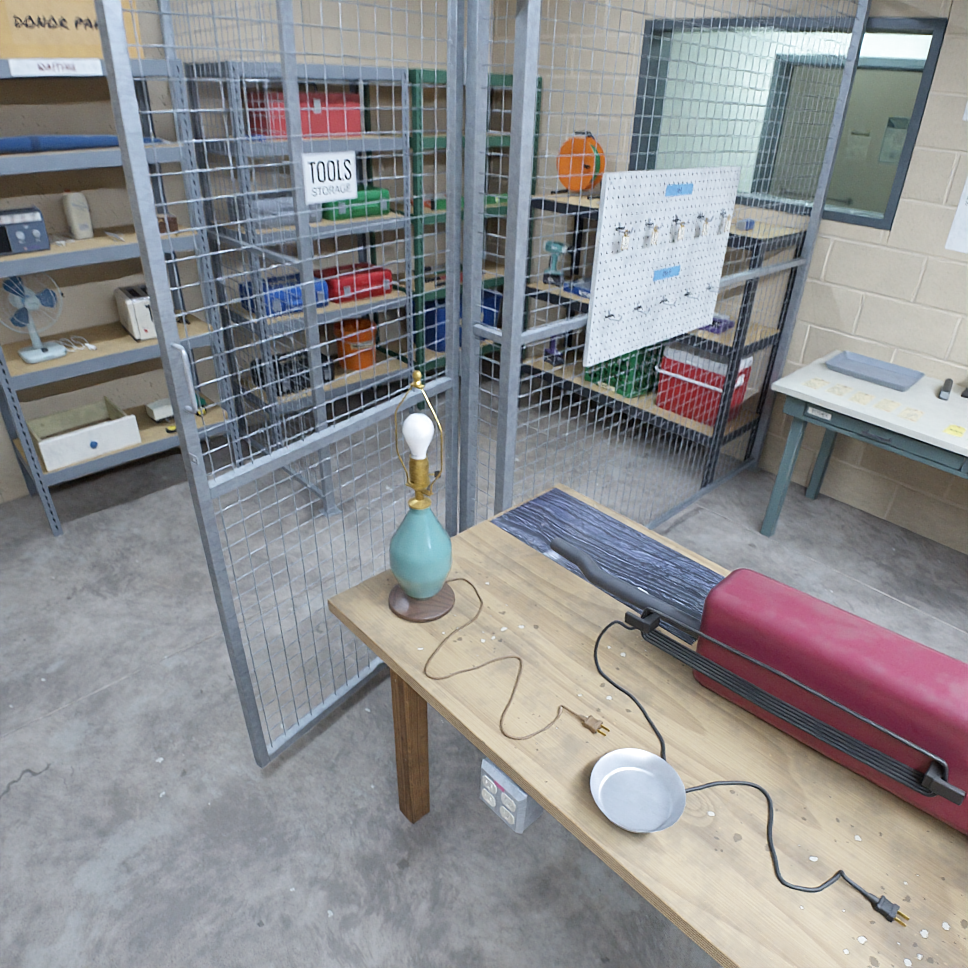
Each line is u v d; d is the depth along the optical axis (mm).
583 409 4172
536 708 1193
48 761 1883
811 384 2673
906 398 2591
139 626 2388
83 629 2360
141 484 3232
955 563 2887
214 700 2115
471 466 2164
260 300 3079
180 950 1472
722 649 1161
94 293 2979
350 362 3778
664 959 1499
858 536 3051
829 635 1038
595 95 3545
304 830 1750
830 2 2603
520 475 3434
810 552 2931
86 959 1437
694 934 875
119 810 1767
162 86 2828
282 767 1915
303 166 1350
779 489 2899
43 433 2962
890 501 3133
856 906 894
